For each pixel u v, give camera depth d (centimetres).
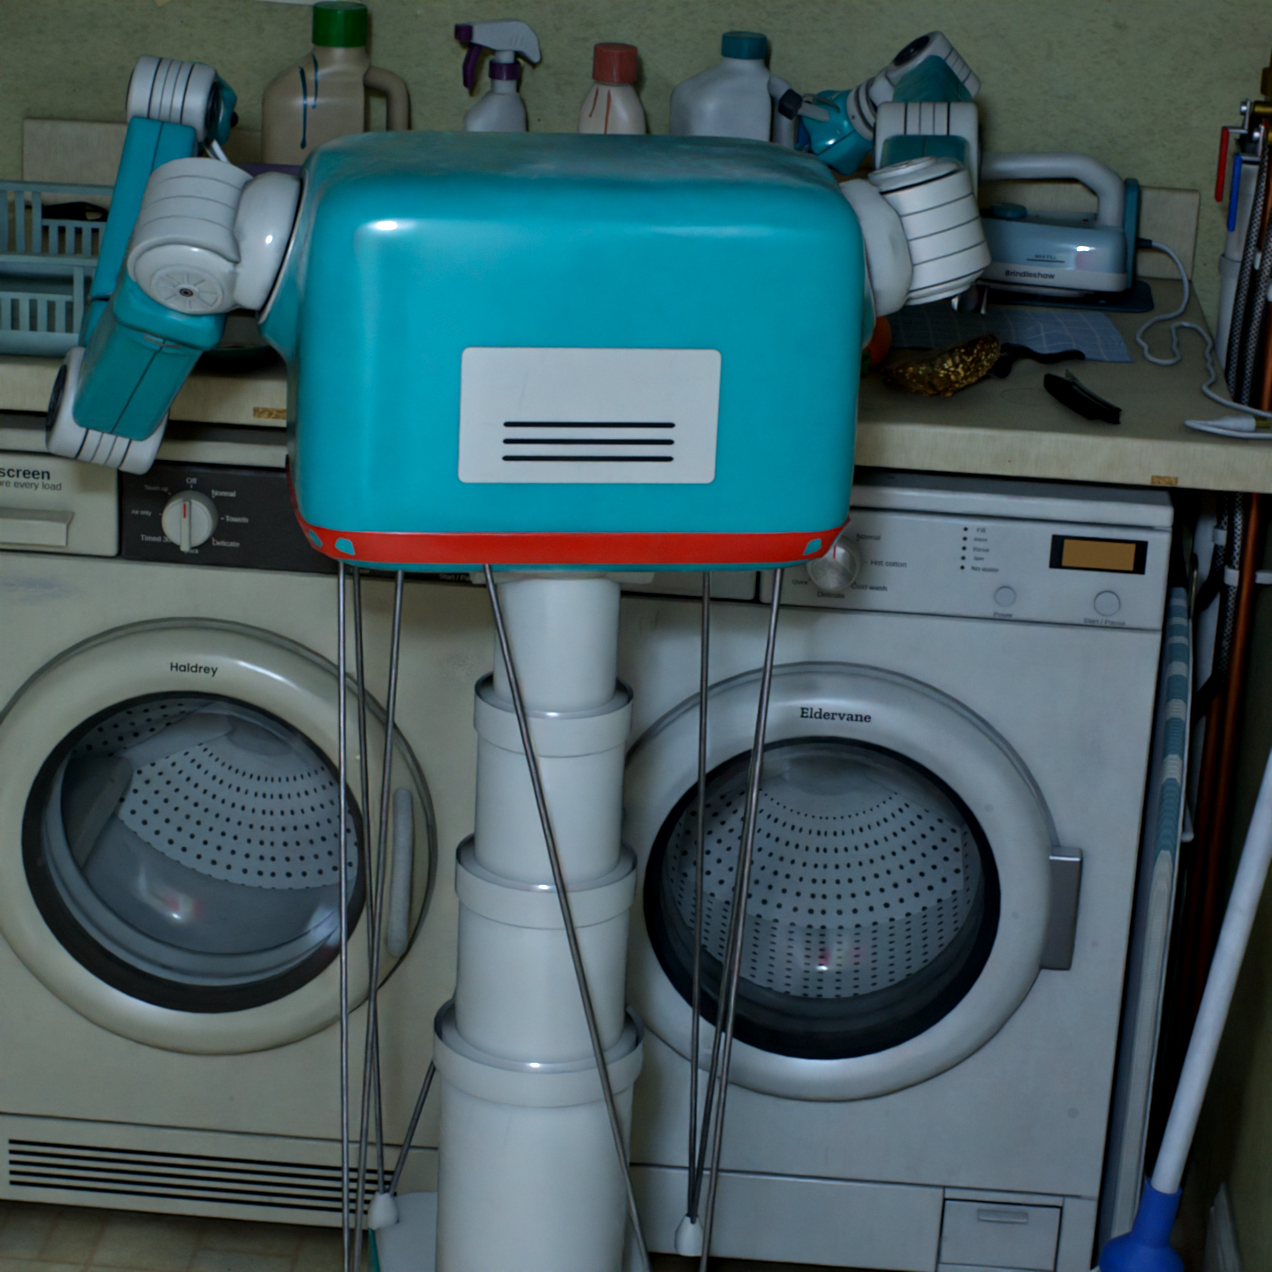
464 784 335.8
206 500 326.2
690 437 256.8
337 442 254.1
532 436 255.0
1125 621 325.4
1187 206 373.0
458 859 282.8
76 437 285.8
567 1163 282.2
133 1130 351.5
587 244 251.3
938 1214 348.7
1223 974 271.6
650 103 374.9
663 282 252.9
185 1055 347.9
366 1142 274.2
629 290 252.7
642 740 333.8
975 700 329.5
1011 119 372.9
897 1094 344.1
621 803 278.1
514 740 271.4
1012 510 322.6
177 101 294.5
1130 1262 279.4
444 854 338.5
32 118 378.6
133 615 332.1
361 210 249.2
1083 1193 346.6
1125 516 322.1
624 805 330.9
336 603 330.4
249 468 326.5
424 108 376.7
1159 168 373.7
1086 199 373.4
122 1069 348.9
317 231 250.4
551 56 373.9
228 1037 341.5
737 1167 348.1
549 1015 278.2
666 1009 337.3
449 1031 284.3
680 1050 339.4
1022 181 373.3
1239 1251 338.3
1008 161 363.0
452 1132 284.7
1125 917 336.1
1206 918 354.6
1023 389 331.2
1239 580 342.5
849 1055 338.8
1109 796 331.9
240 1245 352.5
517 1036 279.0
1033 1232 348.4
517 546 258.0
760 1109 345.7
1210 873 352.9
